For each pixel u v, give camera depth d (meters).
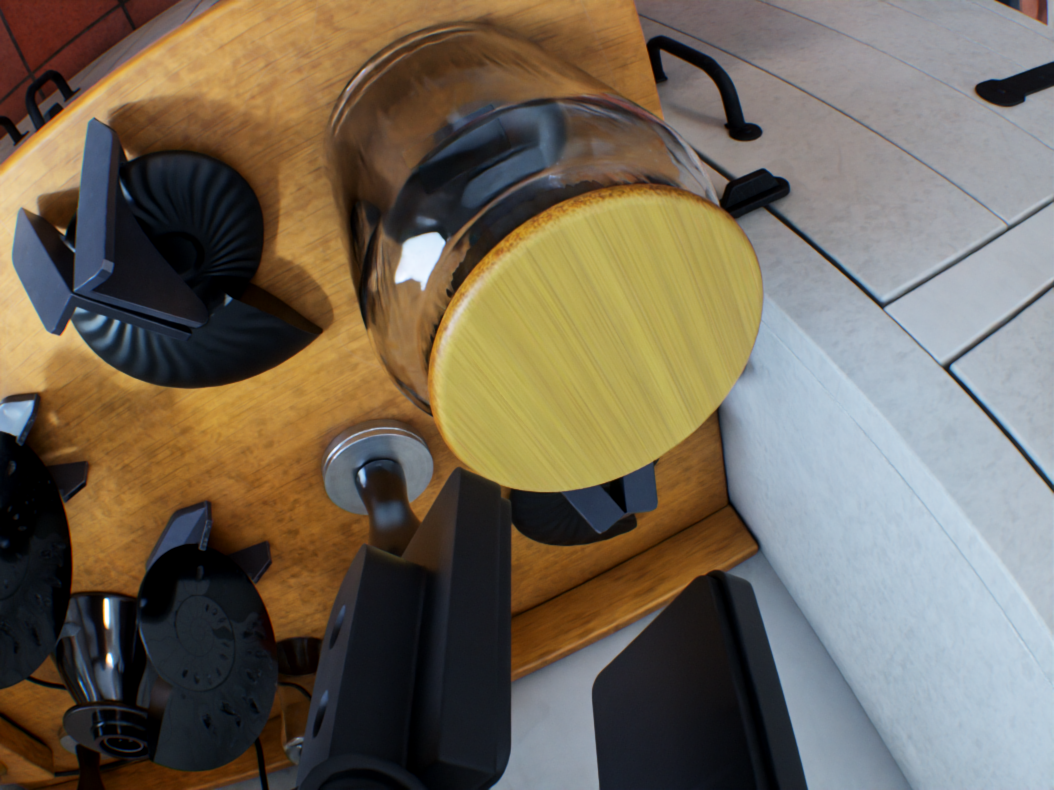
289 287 0.282
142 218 0.219
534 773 0.440
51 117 0.326
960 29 0.433
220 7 0.197
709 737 0.074
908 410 0.237
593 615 0.496
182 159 0.218
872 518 0.282
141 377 0.265
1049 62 0.369
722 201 0.334
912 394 0.241
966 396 0.231
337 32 0.221
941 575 0.232
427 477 0.369
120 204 0.205
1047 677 0.168
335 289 0.292
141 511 0.324
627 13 0.254
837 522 0.326
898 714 0.330
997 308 0.252
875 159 0.339
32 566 0.242
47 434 0.271
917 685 0.290
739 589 0.089
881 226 0.304
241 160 0.238
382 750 0.055
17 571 0.231
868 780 0.362
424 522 0.086
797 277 0.298
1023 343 0.236
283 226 0.264
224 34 0.203
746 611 0.086
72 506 0.302
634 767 0.084
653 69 0.450
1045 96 0.344
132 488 0.312
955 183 0.311
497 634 0.063
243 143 0.234
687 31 0.515
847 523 0.313
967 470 0.213
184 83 0.208
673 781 0.075
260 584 0.393
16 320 0.231
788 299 0.291
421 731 0.055
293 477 0.350
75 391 0.266
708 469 0.483
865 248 0.298
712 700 0.077
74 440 0.280
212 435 0.313
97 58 0.803
